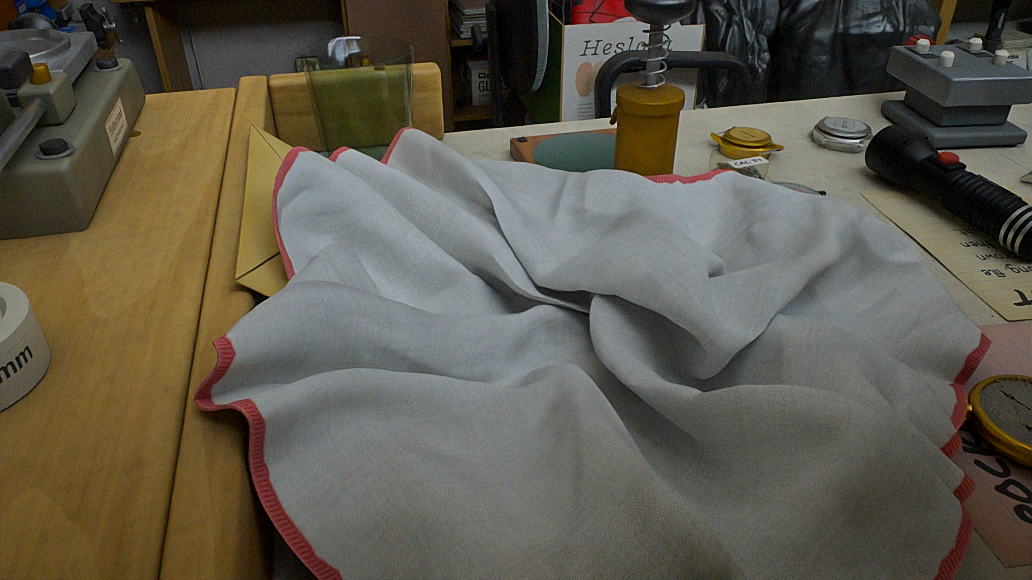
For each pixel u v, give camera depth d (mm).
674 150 384
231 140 400
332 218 334
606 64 1388
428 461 227
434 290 340
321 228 335
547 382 268
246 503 209
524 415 260
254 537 213
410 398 248
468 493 216
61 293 278
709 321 273
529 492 224
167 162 376
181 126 416
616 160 391
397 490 216
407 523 210
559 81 1460
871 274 348
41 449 212
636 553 183
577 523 199
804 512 202
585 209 366
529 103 1746
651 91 369
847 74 2126
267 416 212
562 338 332
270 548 239
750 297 285
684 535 179
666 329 316
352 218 334
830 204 331
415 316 271
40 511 193
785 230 337
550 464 229
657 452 275
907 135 456
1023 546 246
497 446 252
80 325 261
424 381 252
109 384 235
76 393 232
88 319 264
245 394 231
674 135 378
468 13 2157
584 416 227
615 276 298
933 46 557
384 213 336
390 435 240
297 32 2449
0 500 196
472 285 339
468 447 250
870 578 203
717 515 234
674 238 301
